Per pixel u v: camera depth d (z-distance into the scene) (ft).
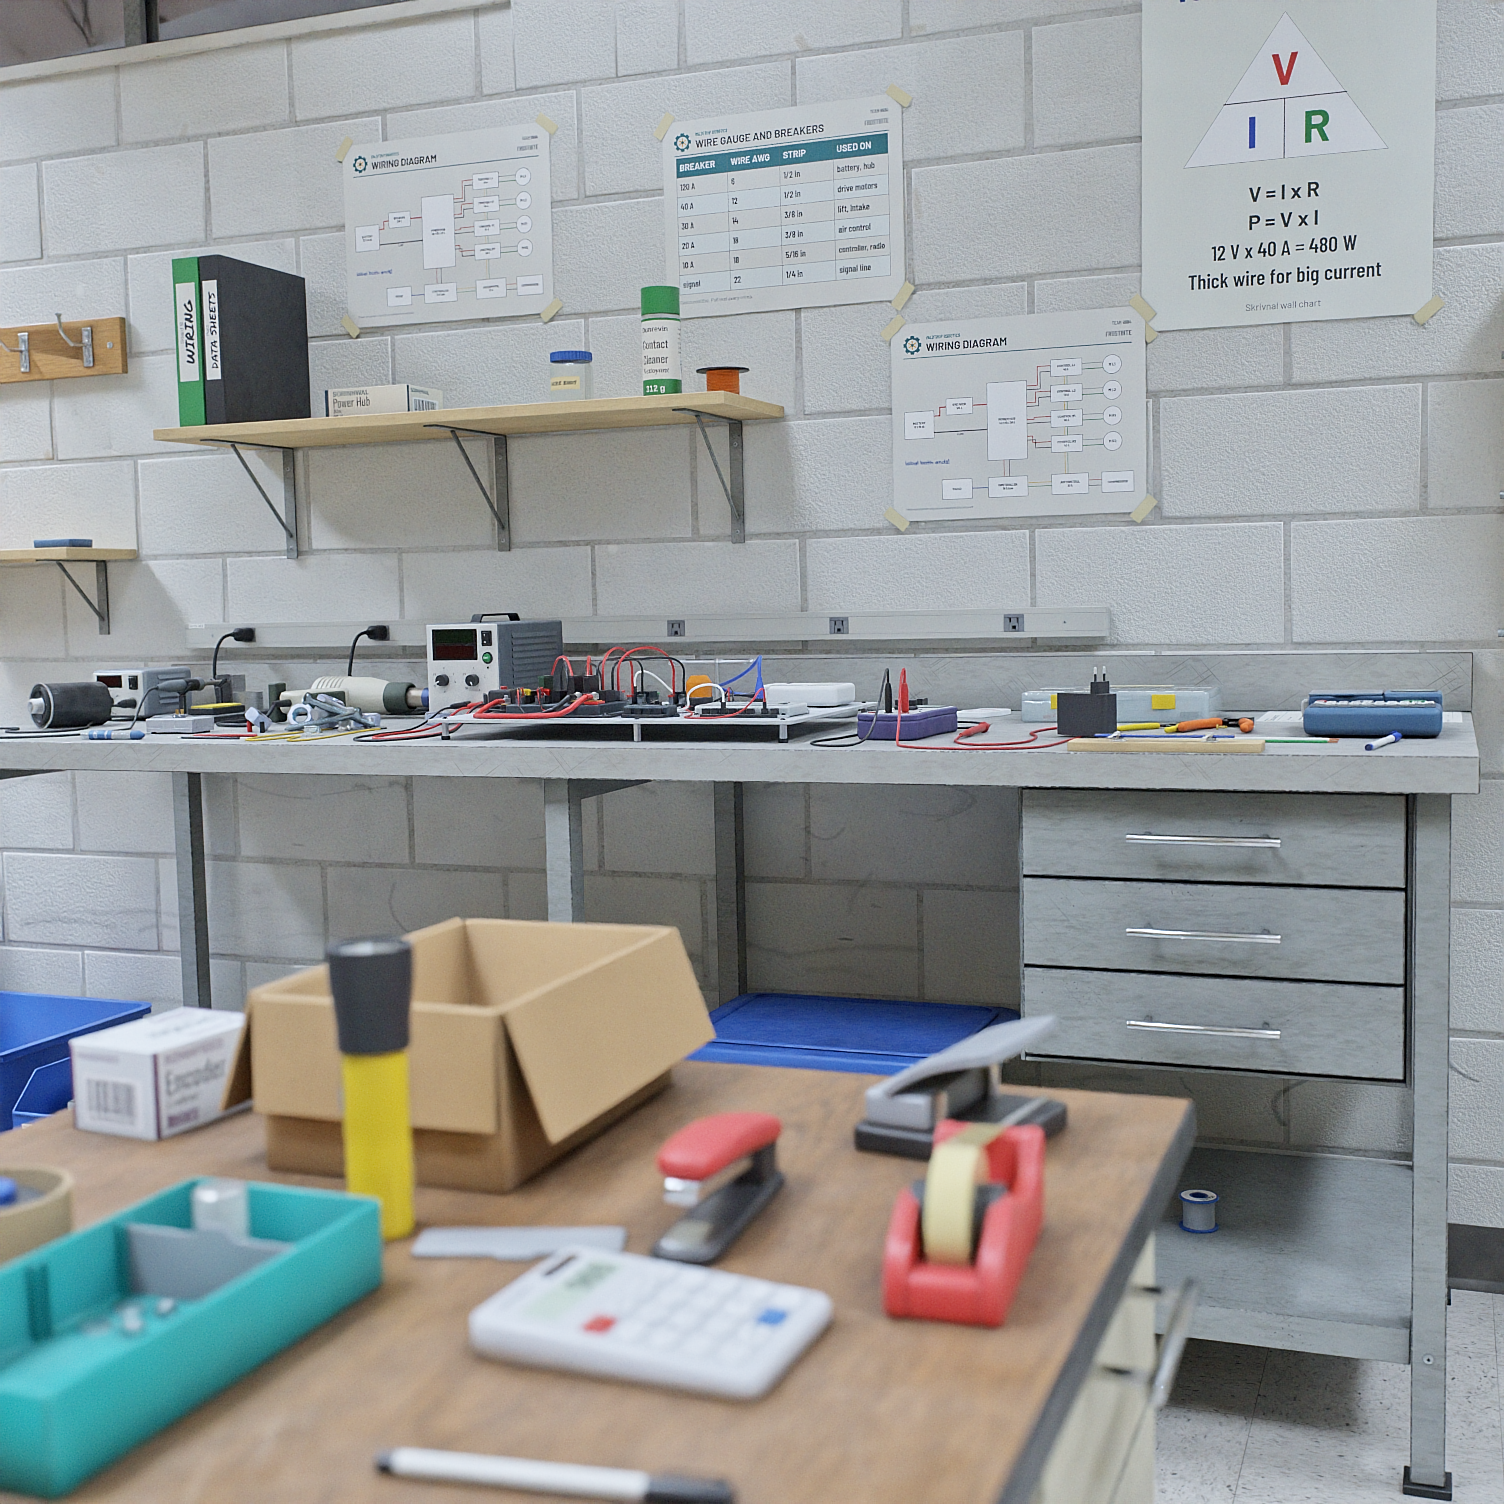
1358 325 8.986
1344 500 9.081
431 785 11.148
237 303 10.488
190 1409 2.574
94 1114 3.974
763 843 10.381
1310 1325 7.257
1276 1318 7.304
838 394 9.989
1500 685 8.892
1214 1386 8.130
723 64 10.073
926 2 9.626
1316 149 8.971
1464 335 8.815
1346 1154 9.356
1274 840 6.961
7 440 12.111
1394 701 7.678
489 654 9.600
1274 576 9.234
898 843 10.086
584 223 10.454
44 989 12.401
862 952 10.219
